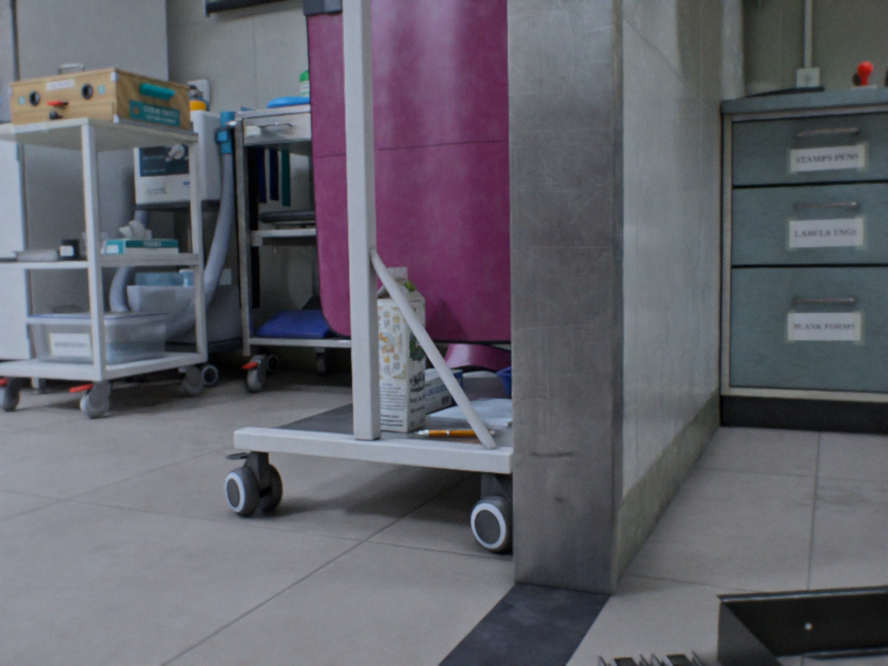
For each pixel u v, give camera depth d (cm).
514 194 104.9
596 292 102.0
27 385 294.4
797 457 173.3
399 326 139.1
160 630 97.1
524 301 105.7
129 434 208.1
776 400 202.6
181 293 284.7
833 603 87.8
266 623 98.7
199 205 259.4
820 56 240.8
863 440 187.5
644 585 108.1
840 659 87.1
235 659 89.8
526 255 105.0
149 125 239.4
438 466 124.8
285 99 262.6
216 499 150.4
